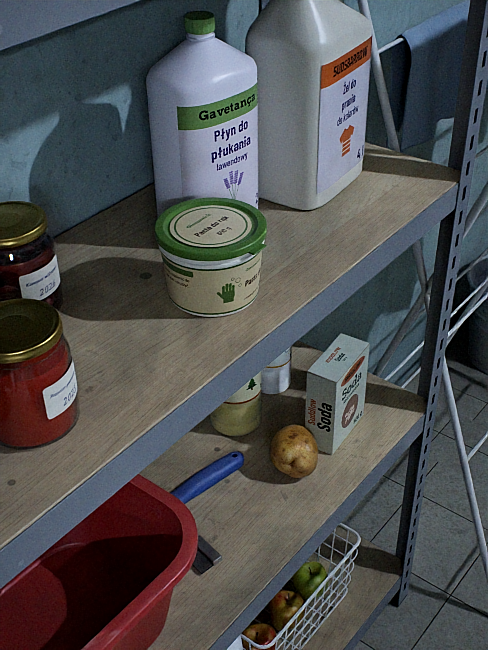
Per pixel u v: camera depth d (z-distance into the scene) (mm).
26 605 1162
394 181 1203
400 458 2095
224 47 977
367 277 1078
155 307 976
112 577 1195
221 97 969
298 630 1612
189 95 950
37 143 1033
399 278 2042
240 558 1222
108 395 859
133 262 1050
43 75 1003
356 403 1400
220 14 1206
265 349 940
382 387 1505
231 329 941
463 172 1193
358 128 1156
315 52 1014
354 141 1158
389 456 1389
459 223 1250
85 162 1106
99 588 1181
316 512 1286
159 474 1352
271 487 1327
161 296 993
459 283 2383
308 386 1325
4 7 527
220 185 1029
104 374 885
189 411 863
